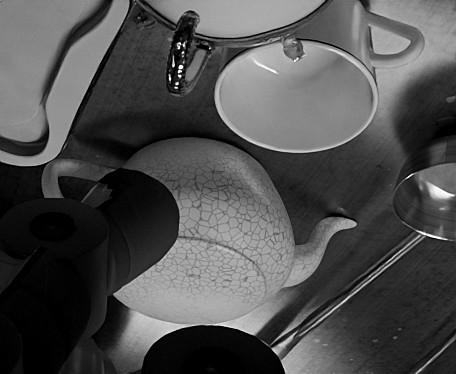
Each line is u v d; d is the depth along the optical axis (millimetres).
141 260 173
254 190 576
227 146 604
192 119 596
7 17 457
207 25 387
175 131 606
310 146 524
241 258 568
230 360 121
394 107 573
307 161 618
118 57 558
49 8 450
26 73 486
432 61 541
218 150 594
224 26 386
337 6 486
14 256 156
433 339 783
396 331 776
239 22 383
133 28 540
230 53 482
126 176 179
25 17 456
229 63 477
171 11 388
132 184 177
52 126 504
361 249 690
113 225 168
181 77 340
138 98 584
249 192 572
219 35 395
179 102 584
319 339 795
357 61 469
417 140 594
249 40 396
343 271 713
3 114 512
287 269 600
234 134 603
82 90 480
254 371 120
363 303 746
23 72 486
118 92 582
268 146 524
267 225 572
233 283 586
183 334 125
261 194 579
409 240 628
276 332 791
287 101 543
